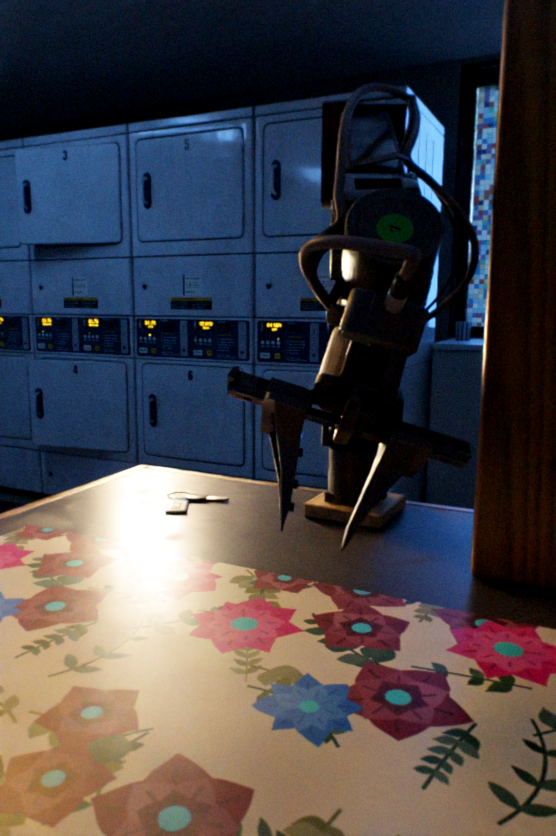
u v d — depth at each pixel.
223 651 0.428
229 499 0.763
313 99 2.789
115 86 4.053
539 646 0.437
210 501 0.755
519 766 0.323
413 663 0.415
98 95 4.231
